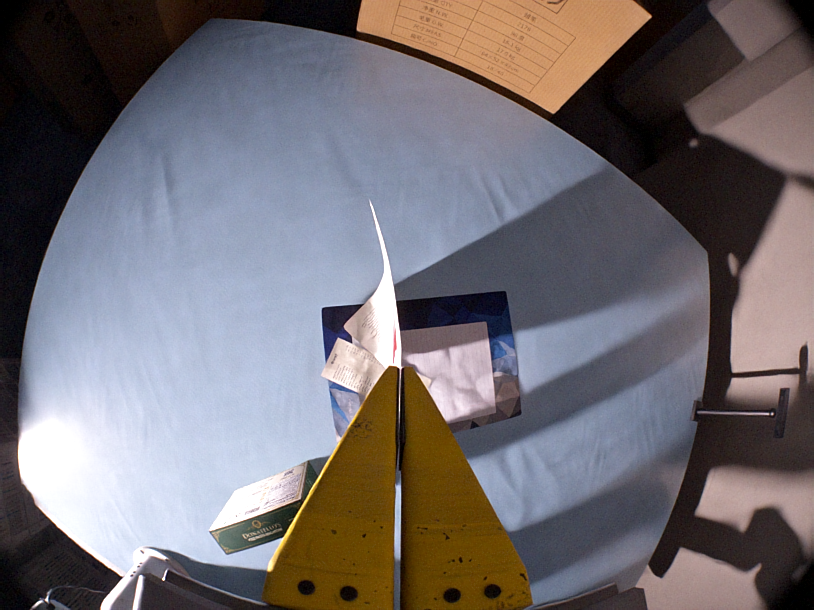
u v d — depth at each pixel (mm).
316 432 413
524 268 531
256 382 405
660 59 1372
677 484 567
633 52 1807
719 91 1177
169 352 379
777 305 584
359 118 509
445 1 441
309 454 405
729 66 943
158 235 399
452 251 504
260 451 389
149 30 496
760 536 288
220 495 360
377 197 490
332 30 1589
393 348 212
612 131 2043
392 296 234
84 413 315
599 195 618
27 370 277
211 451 370
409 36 554
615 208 626
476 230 521
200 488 353
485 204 534
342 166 486
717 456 670
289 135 474
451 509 83
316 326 438
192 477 354
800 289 470
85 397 321
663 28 1355
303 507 79
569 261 559
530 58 517
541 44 471
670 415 582
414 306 474
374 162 500
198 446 366
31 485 217
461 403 465
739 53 769
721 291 899
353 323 448
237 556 342
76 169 1064
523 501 462
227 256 423
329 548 67
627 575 489
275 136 468
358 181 488
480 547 69
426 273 487
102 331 350
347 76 521
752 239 747
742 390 670
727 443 650
